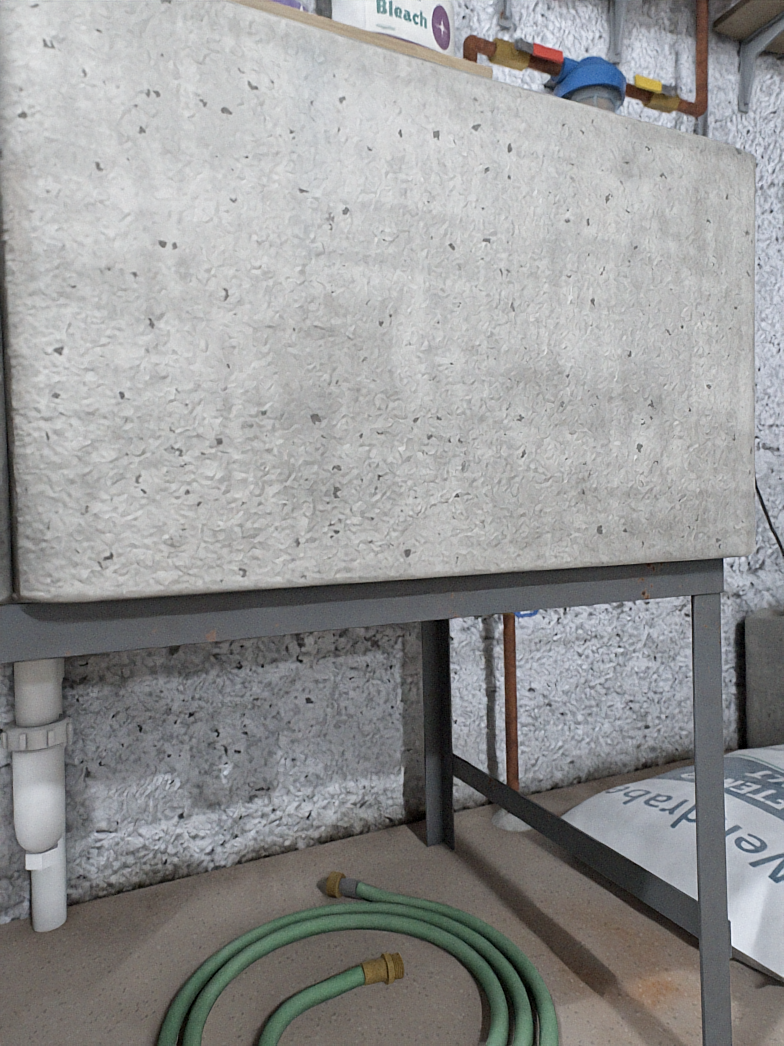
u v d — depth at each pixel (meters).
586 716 1.398
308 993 0.784
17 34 0.383
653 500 0.577
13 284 0.391
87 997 0.818
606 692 1.423
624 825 1.020
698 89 1.394
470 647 1.277
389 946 0.892
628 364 0.563
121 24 0.400
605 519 0.555
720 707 0.662
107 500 0.400
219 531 0.426
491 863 1.091
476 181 0.500
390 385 0.474
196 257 0.419
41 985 0.842
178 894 1.027
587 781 1.404
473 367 0.501
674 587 0.630
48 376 0.388
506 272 0.512
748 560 1.596
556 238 0.531
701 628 0.651
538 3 1.326
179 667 1.062
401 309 0.477
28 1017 0.791
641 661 1.455
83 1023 0.778
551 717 1.360
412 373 0.481
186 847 1.072
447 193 0.490
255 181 0.433
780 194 1.622
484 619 1.301
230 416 0.428
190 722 1.069
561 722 1.371
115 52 0.399
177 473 0.416
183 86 0.415
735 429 0.616
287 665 1.133
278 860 1.117
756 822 0.957
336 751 1.170
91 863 1.018
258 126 0.433
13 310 0.391
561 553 0.537
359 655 1.186
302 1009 0.773
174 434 0.414
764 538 1.618
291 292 0.444
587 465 0.547
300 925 0.910
